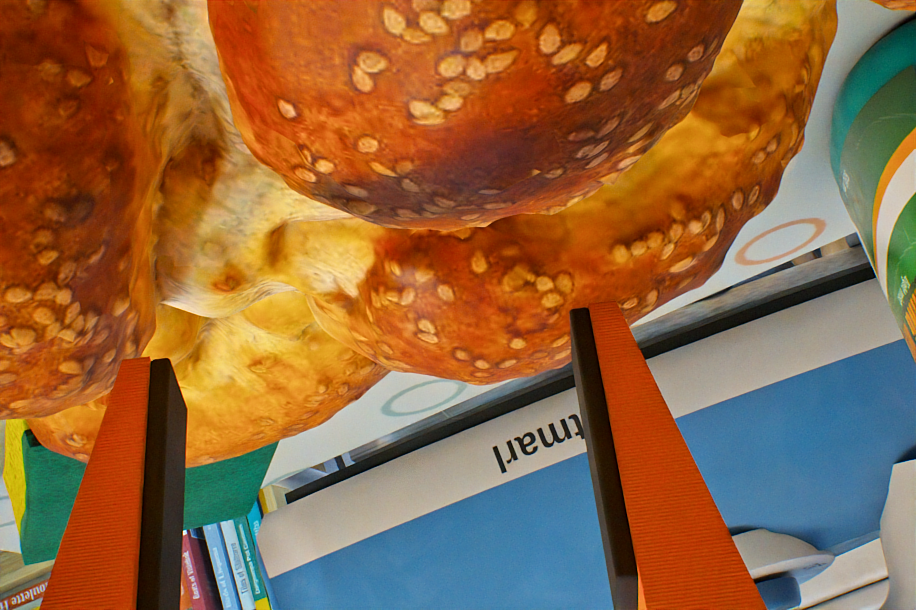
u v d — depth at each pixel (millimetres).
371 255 195
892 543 462
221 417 256
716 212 199
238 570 3030
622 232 195
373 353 207
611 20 142
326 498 486
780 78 200
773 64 199
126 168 166
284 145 159
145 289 185
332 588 481
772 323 466
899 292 331
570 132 151
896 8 185
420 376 419
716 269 211
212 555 3046
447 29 139
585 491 466
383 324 199
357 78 145
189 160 187
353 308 205
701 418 463
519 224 196
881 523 467
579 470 467
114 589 141
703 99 196
